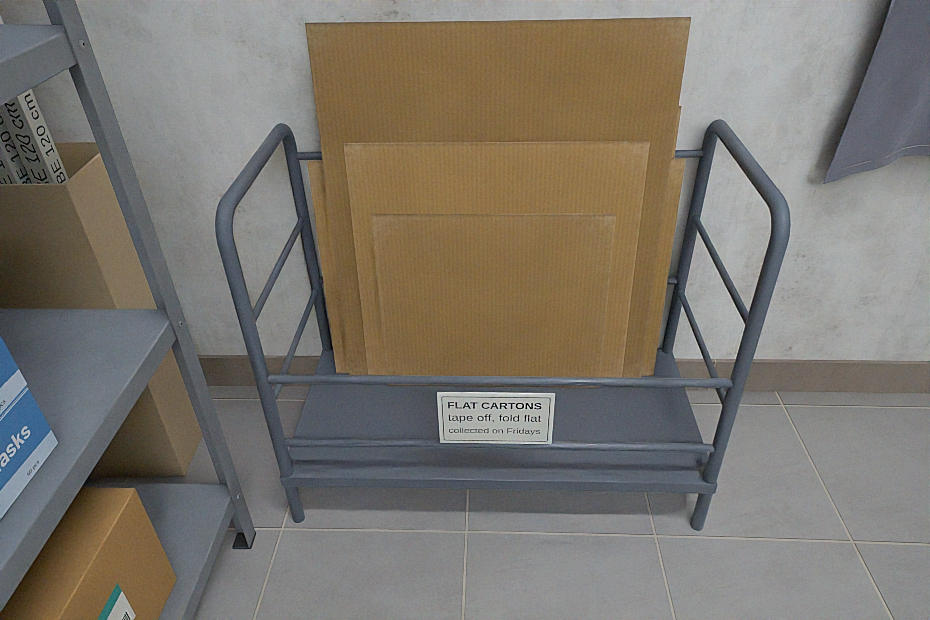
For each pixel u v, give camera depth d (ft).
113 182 2.628
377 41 3.376
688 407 4.133
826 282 4.303
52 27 2.252
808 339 4.574
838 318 4.464
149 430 4.064
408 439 3.607
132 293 3.690
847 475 4.203
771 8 3.377
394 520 3.990
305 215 4.040
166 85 3.715
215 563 3.789
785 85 3.593
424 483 3.740
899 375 4.686
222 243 2.871
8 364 2.094
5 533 2.040
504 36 3.342
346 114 3.557
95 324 2.890
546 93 3.466
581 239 3.796
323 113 3.561
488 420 3.426
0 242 3.302
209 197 4.108
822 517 3.956
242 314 3.090
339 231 3.890
